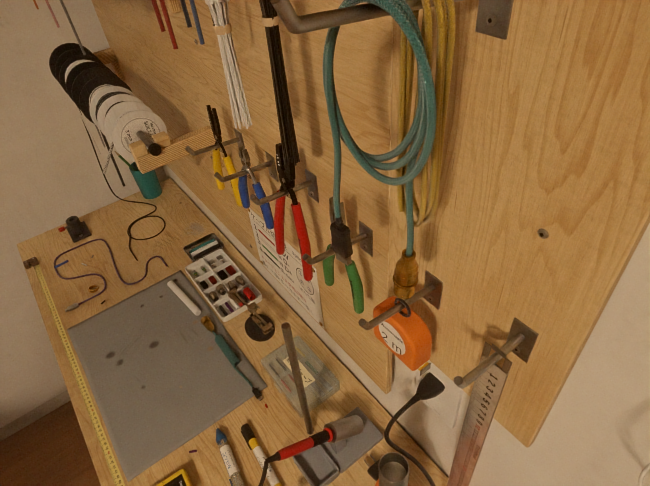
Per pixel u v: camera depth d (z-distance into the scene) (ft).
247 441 2.520
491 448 1.847
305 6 1.315
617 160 0.795
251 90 1.876
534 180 0.955
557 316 1.081
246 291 3.289
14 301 4.503
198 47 2.128
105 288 3.504
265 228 2.567
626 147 0.773
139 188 4.285
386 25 1.091
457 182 1.145
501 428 1.713
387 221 1.497
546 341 1.152
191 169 3.350
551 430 1.469
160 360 2.981
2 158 3.811
